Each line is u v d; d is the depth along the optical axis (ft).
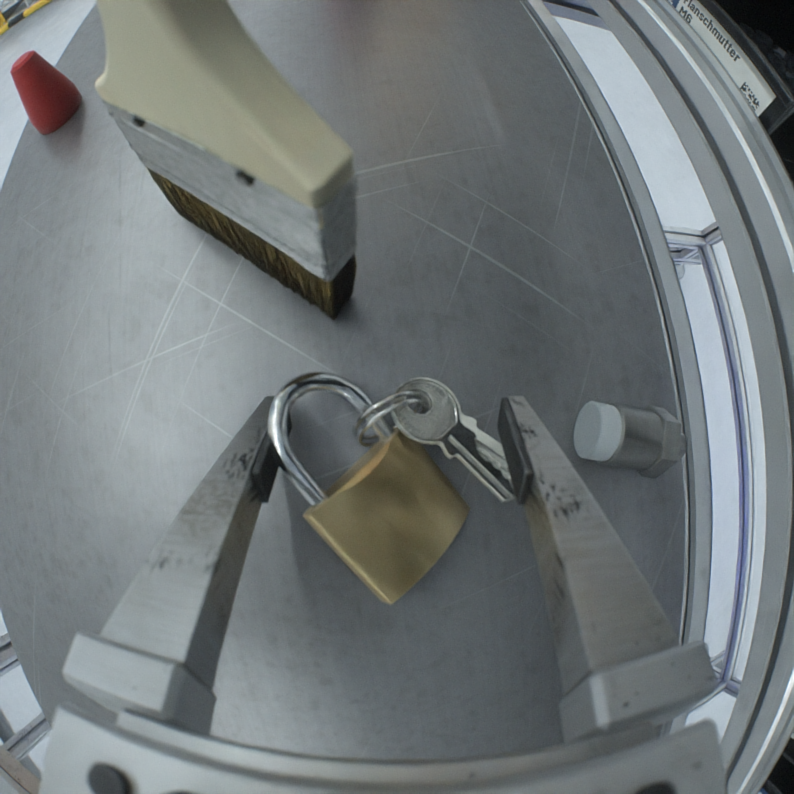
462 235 0.475
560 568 0.240
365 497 0.362
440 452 0.446
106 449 0.412
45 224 0.429
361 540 0.355
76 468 0.405
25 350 0.410
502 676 0.423
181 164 0.267
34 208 0.429
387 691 0.410
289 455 0.350
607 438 0.395
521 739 0.414
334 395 0.442
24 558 0.380
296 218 0.242
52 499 0.396
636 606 0.202
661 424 0.403
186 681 0.171
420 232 0.470
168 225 0.445
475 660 0.423
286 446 0.351
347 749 0.395
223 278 0.445
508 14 0.546
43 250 0.426
